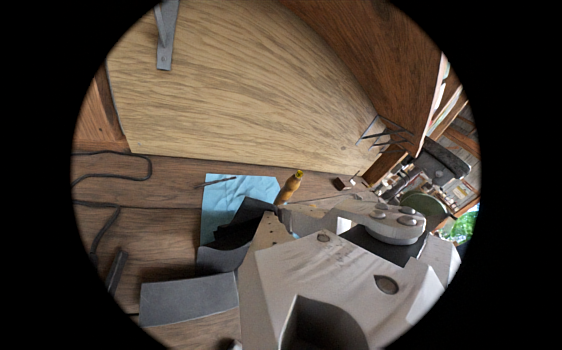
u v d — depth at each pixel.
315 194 0.362
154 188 0.156
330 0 0.062
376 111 0.340
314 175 0.462
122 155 0.153
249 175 0.301
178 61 0.111
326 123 0.315
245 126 0.246
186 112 0.174
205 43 0.109
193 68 0.129
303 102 0.245
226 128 0.232
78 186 0.069
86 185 0.079
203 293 0.077
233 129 0.240
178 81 0.132
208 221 0.169
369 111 0.329
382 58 0.107
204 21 0.086
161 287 0.062
